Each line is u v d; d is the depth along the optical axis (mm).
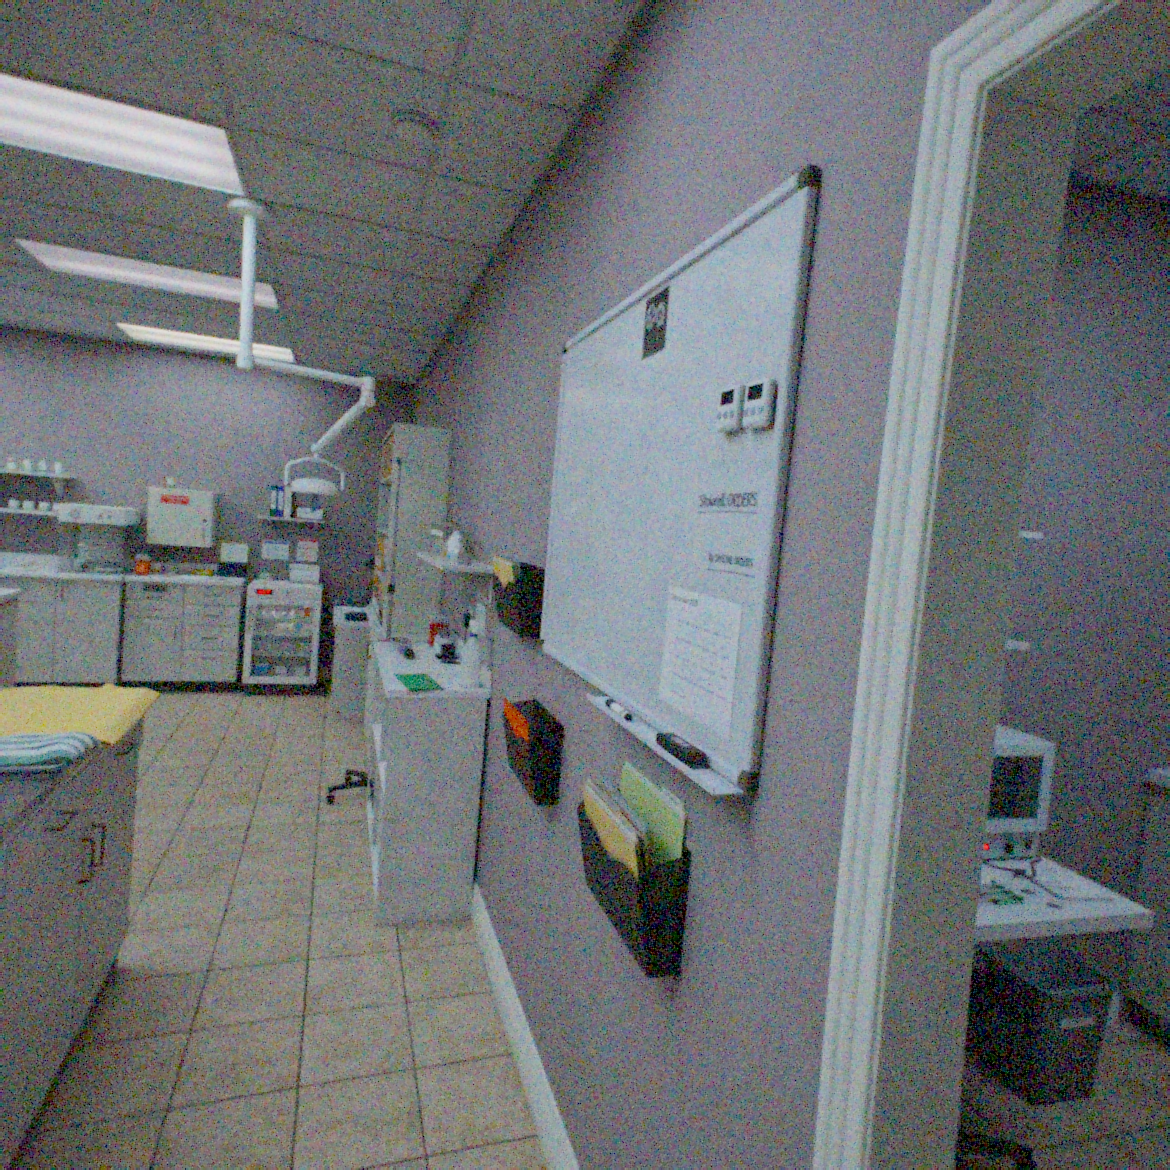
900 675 869
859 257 999
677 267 1496
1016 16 774
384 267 3813
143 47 2152
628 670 1642
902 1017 894
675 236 1568
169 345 6334
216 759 4759
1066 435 2521
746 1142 1137
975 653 883
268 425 6771
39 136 2769
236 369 6657
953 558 862
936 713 873
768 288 1185
